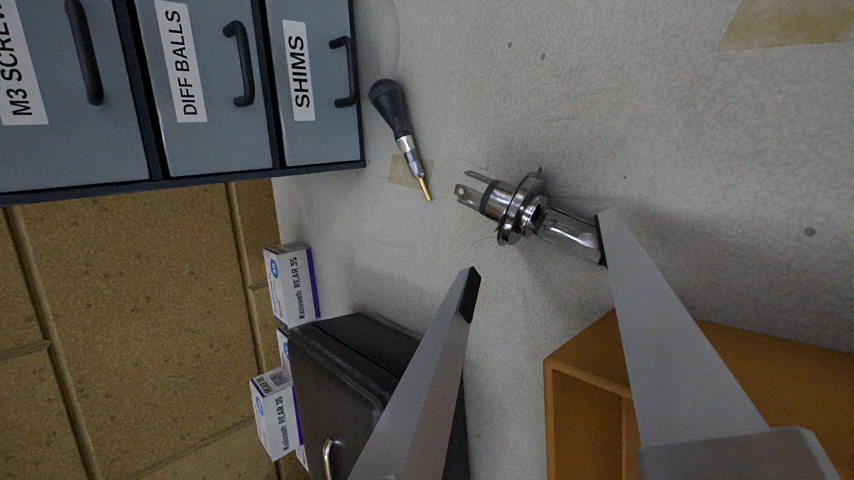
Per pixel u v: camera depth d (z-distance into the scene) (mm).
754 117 144
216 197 567
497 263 254
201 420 594
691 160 162
